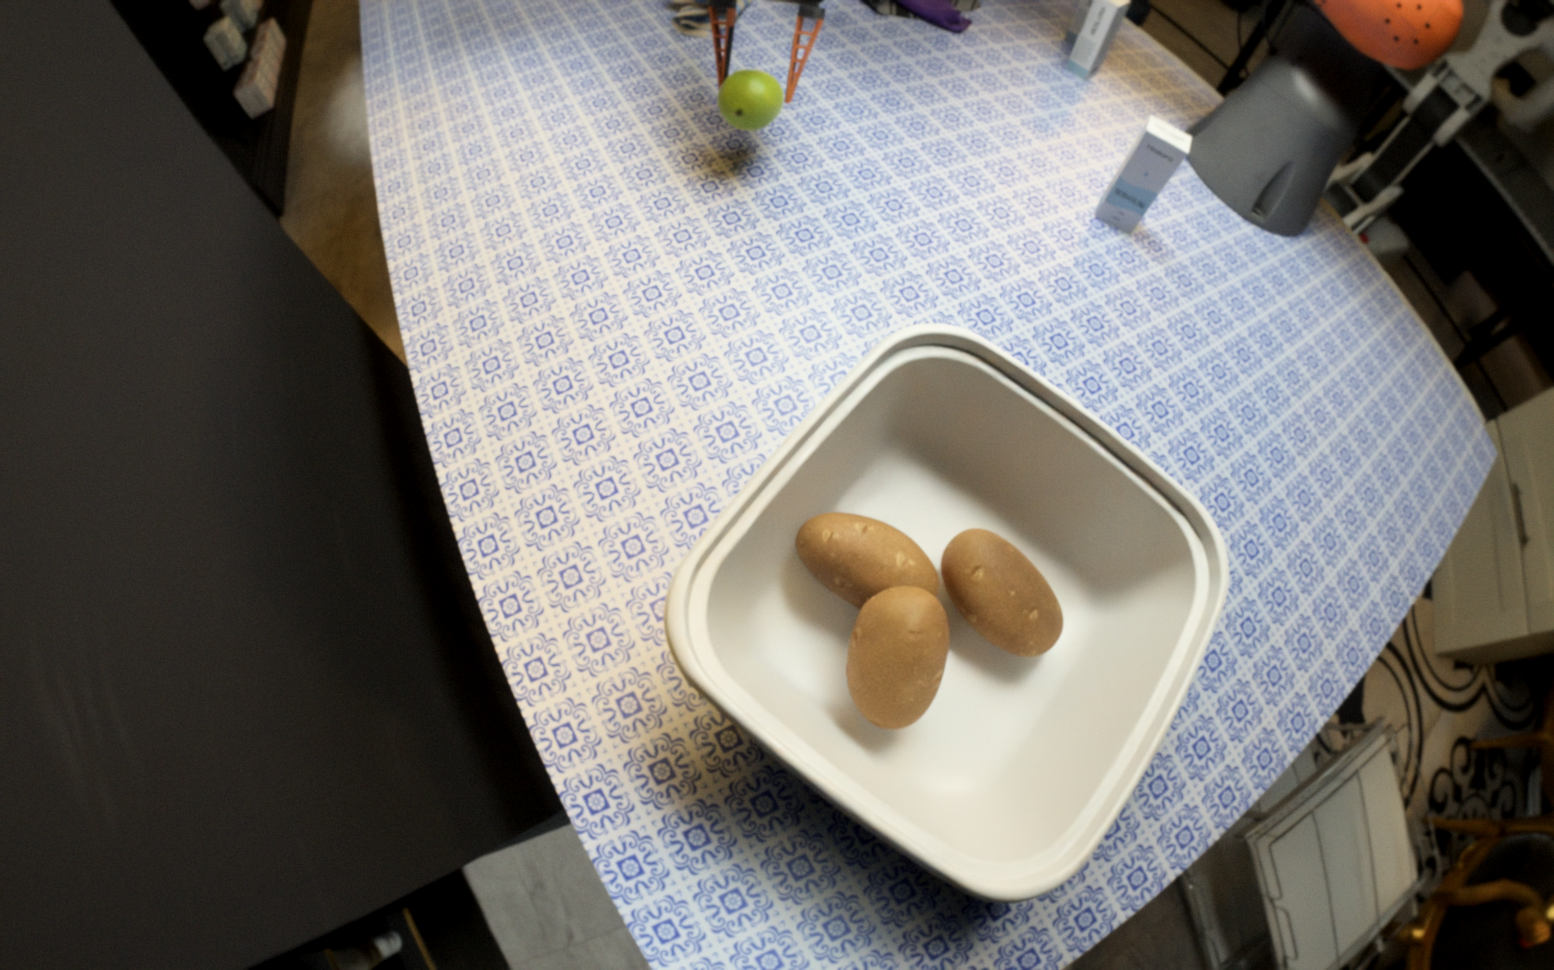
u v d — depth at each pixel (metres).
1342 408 0.578
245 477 0.391
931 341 0.428
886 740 0.436
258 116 1.455
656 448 0.517
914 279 0.597
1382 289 0.669
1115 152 0.707
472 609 0.787
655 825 0.408
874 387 0.419
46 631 0.164
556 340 0.553
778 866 0.401
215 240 0.419
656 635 0.461
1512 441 1.179
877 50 0.758
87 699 0.175
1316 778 0.941
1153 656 0.374
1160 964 1.060
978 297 0.593
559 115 0.680
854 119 0.690
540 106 0.687
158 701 0.224
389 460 0.707
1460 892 0.733
